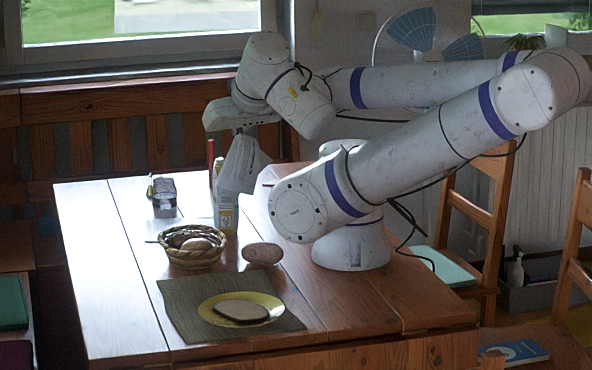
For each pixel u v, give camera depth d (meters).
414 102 2.472
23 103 3.781
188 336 2.306
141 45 4.029
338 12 4.102
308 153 4.232
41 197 3.885
